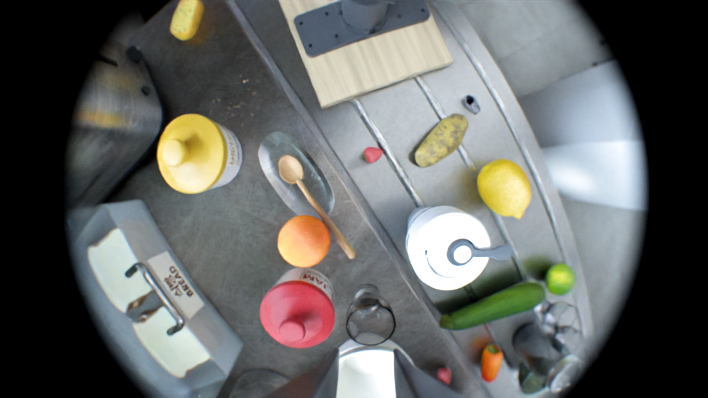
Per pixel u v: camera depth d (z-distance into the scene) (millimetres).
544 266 371
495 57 1148
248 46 268
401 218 351
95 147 181
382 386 279
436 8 318
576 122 653
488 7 1115
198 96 272
